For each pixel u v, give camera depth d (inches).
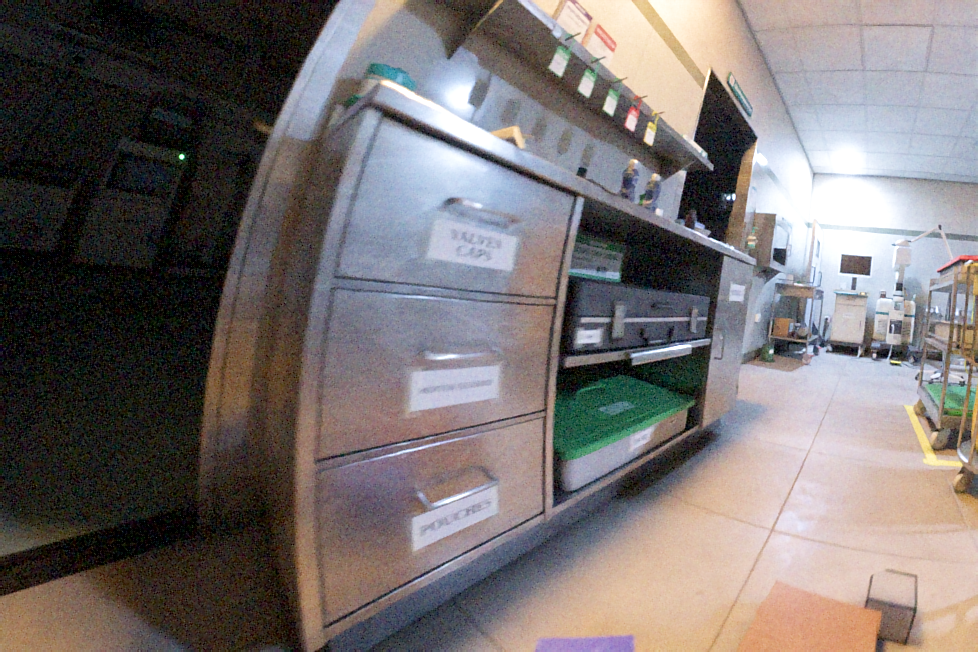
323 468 7.62
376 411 10.25
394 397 11.21
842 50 105.82
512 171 18.35
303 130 13.62
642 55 54.70
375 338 10.59
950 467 47.11
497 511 16.09
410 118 11.00
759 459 47.34
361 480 9.00
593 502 27.17
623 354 29.96
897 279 175.96
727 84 90.44
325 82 14.39
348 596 7.16
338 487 8.03
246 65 44.89
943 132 146.61
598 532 24.12
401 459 11.03
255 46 46.25
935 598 20.10
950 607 18.90
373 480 9.51
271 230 12.37
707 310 48.02
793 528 30.67
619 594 17.80
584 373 45.80
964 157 166.24
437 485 12.63
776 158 142.22
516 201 18.94
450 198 14.12
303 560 6.05
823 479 42.81
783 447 53.02
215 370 9.14
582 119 44.41
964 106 123.06
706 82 78.44
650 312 34.72
